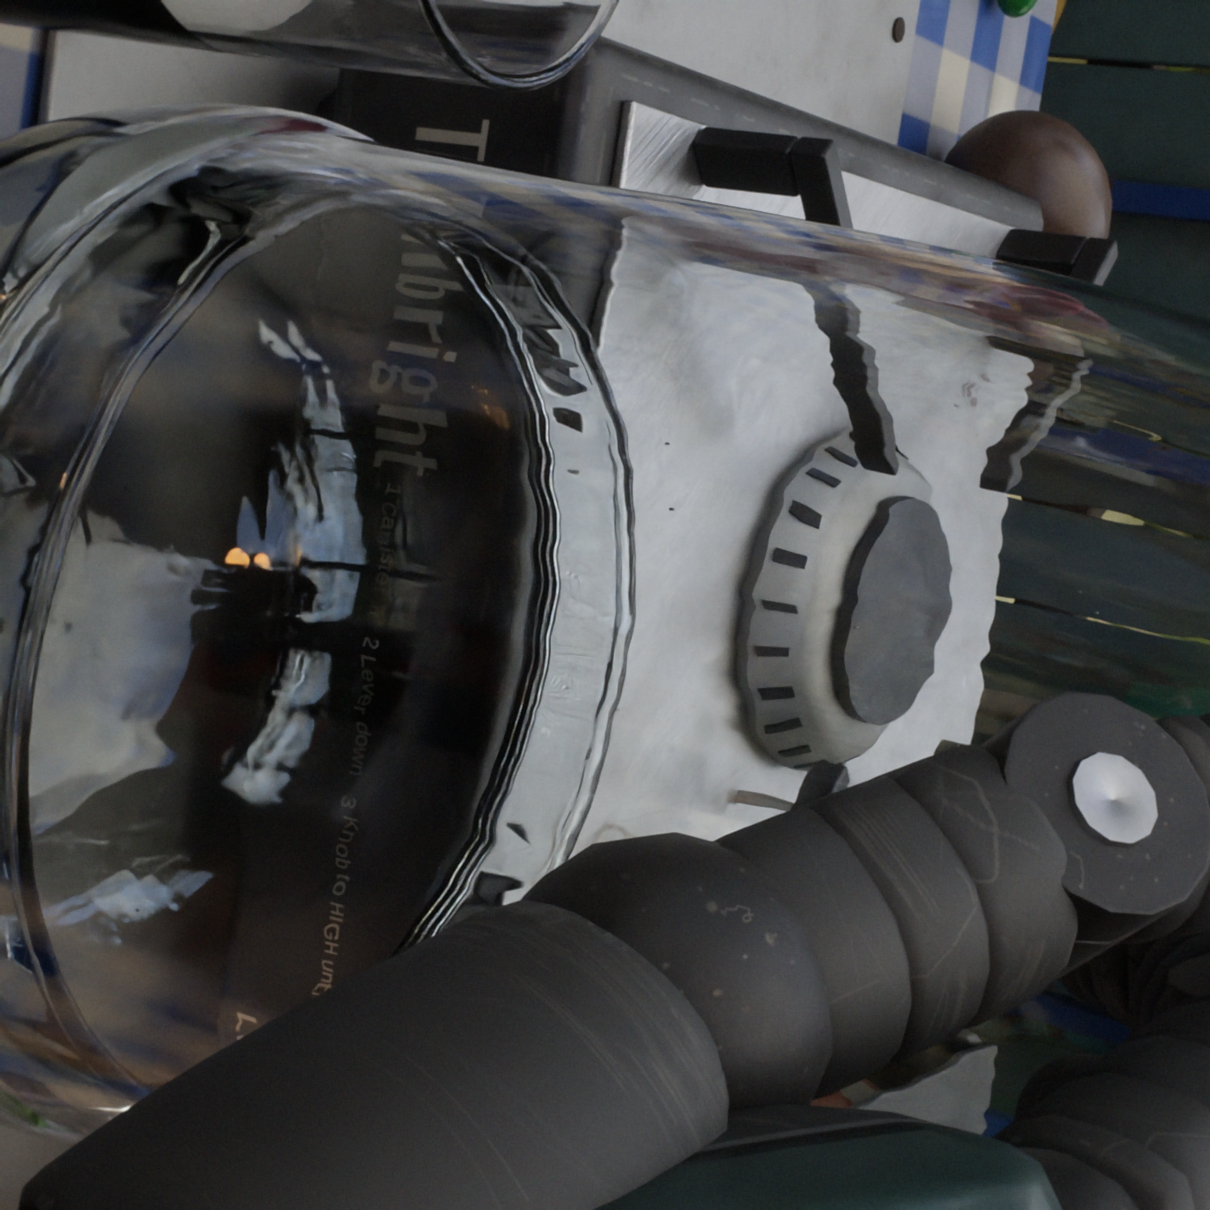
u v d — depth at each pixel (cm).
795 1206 13.4
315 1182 12.7
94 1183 12.9
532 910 14.9
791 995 14.9
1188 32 239.1
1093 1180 14.6
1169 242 240.5
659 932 14.8
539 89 47.2
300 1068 13.3
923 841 16.0
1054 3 89.0
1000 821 16.3
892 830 16.0
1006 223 66.9
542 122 47.1
